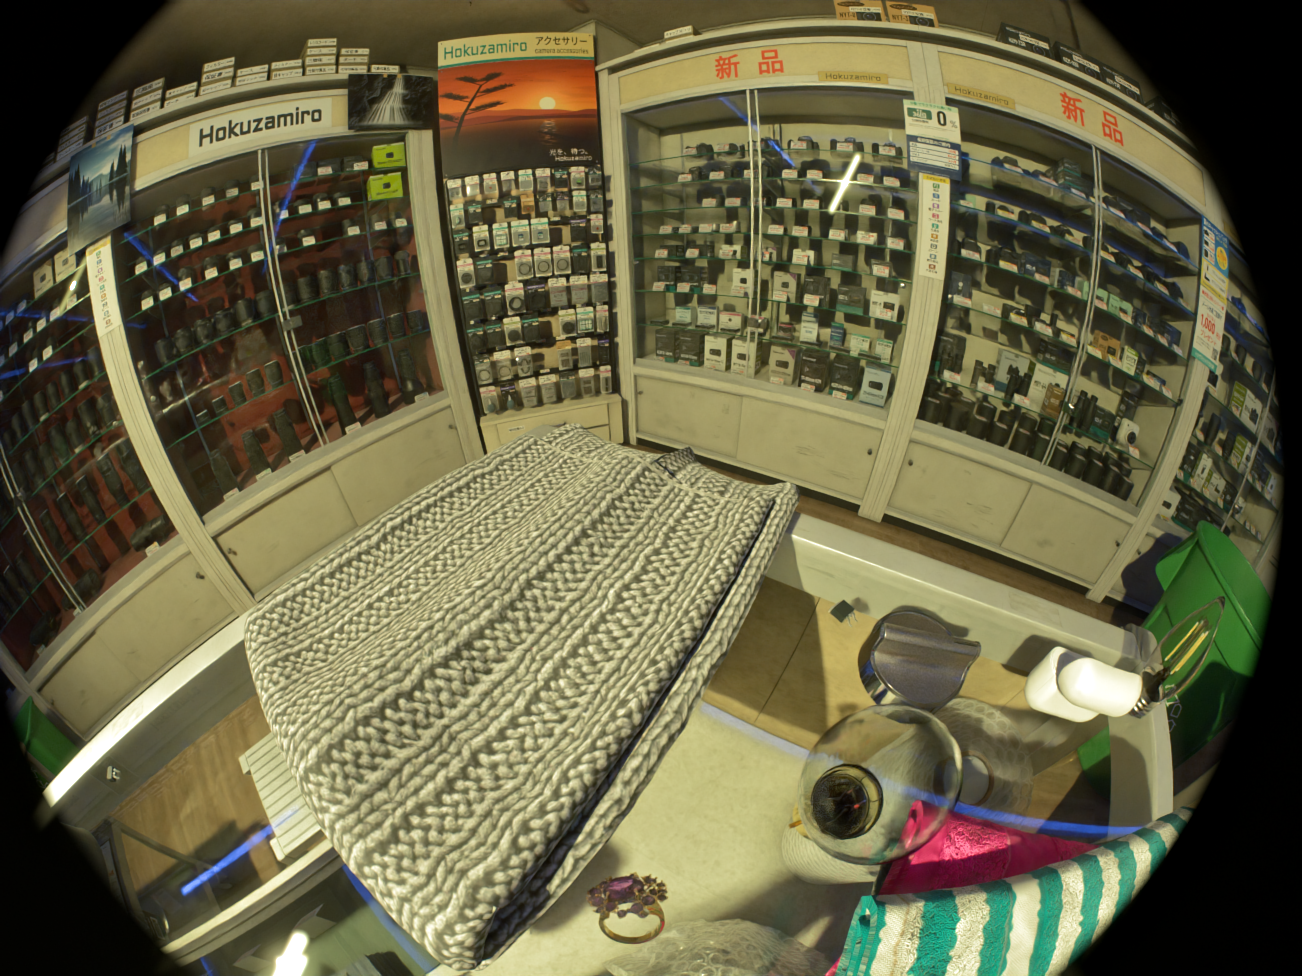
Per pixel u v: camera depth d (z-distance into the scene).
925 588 0.173
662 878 0.243
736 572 0.179
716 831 0.283
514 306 1.646
